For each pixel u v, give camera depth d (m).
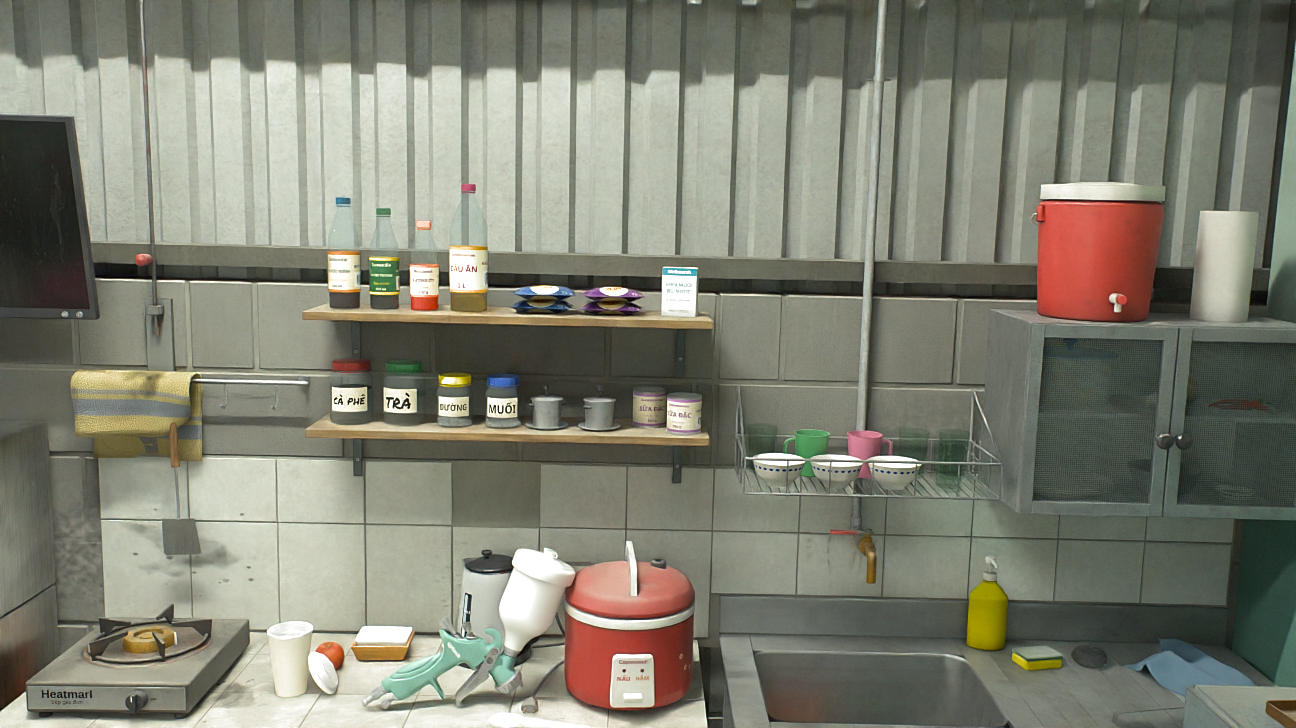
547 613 2.325
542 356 2.636
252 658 2.569
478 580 2.524
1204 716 1.957
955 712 2.620
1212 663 2.530
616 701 2.285
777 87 2.650
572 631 2.348
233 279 2.680
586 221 2.715
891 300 2.625
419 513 2.681
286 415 2.652
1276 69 2.656
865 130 2.672
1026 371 2.363
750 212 2.708
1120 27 2.638
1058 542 2.706
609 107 2.654
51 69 2.638
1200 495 2.394
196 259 2.598
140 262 2.505
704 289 2.719
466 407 2.488
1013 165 2.704
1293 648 2.499
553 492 2.676
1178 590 2.722
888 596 2.719
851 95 2.680
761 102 2.656
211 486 2.667
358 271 2.461
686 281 2.471
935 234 2.705
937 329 2.635
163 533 2.621
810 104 2.669
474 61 2.660
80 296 2.481
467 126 2.678
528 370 2.640
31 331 2.619
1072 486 2.390
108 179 2.672
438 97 2.649
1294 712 1.921
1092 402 2.363
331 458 2.664
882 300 2.624
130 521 2.678
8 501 2.465
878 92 2.529
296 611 2.714
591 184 2.694
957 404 2.661
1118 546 2.706
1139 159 2.682
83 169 2.679
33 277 2.468
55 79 2.641
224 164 2.668
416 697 2.388
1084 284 2.373
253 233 2.711
